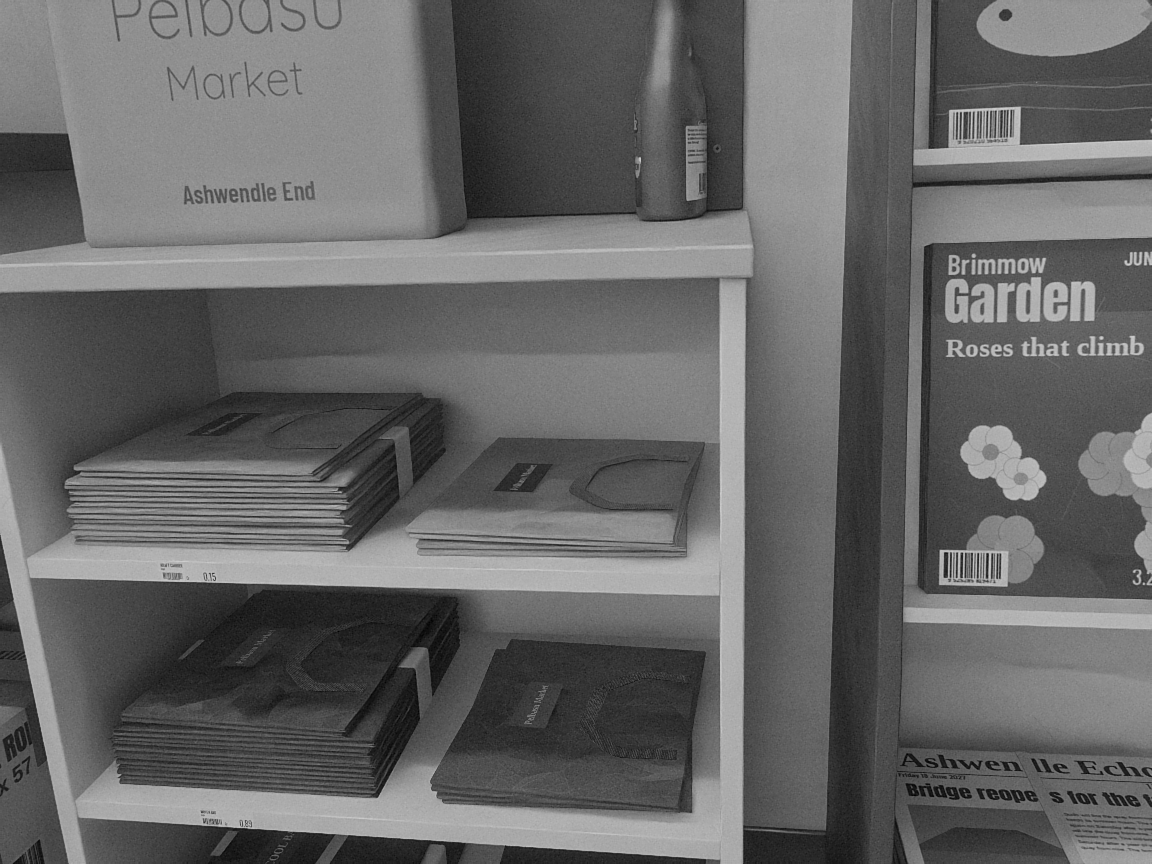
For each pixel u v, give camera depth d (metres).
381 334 1.093
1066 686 1.089
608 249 0.676
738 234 0.737
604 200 1.016
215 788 0.897
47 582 0.856
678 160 0.879
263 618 1.071
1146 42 0.759
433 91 0.809
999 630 1.083
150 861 1.008
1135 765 1.026
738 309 0.685
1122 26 0.761
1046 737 1.108
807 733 1.164
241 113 0.807
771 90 0.979
